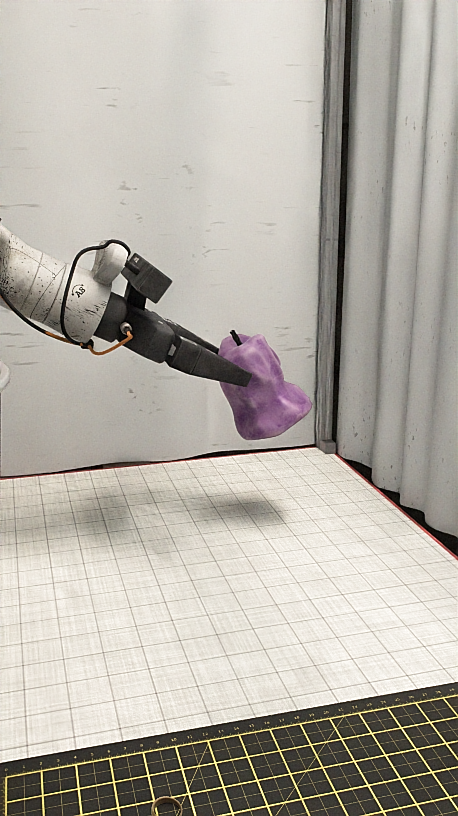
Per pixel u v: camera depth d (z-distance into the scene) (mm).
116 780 592
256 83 1116
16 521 1026
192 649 754
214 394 1237
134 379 1190
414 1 932
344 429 1223
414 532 987
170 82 1079
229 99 1116
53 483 1146
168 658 741
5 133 1043
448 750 619
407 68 957
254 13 1090
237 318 1210
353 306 1161
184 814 560
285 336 1230
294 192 1170
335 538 973
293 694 690
